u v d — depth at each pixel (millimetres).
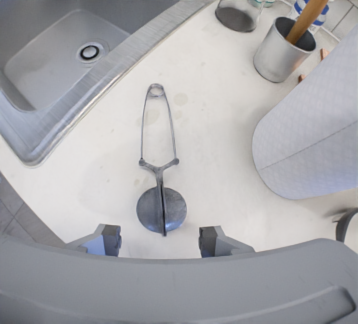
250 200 217
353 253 68
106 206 191
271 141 200
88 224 180
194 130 241
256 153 230
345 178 130
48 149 199
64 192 188
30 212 868
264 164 215
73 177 196
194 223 198
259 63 285
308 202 225
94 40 587
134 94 248
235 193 218
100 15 620
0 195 856
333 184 146
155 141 228
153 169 195
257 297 56
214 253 117
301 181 173
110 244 110
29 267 57
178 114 246
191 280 67
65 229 172
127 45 275
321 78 135
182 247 186
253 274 69
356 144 107
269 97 281
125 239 181
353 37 104
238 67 294
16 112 208
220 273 71
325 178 147
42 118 212
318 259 71
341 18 358
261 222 208
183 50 290
